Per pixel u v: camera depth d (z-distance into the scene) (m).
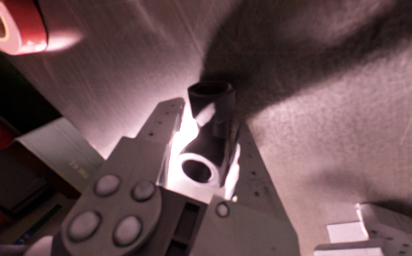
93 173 1.387
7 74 1.803
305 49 0.083
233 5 0.083
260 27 0.085
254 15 0.083
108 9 0.107
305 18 0.077
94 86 0.153
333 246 0.118
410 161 0.096
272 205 0.061
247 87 0.105
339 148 0.107
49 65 0.158
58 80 0.166
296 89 0.095
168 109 0.095
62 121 1.299
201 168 0.110
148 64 0.120
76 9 0.114
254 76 0.099
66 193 1.541
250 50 0.092
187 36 0.099
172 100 0.105
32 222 1.793
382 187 0.112
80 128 0.206
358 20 0.071
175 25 0.098
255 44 0.090
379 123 0.091
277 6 0.078
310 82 0.091
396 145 0.094
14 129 2.229
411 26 0.067
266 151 0.128
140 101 0.144
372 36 0.072
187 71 0.112
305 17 0.077
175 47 0.106
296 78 0.092
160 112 0.091
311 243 0.177
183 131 0.147
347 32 0.075
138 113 0.154
